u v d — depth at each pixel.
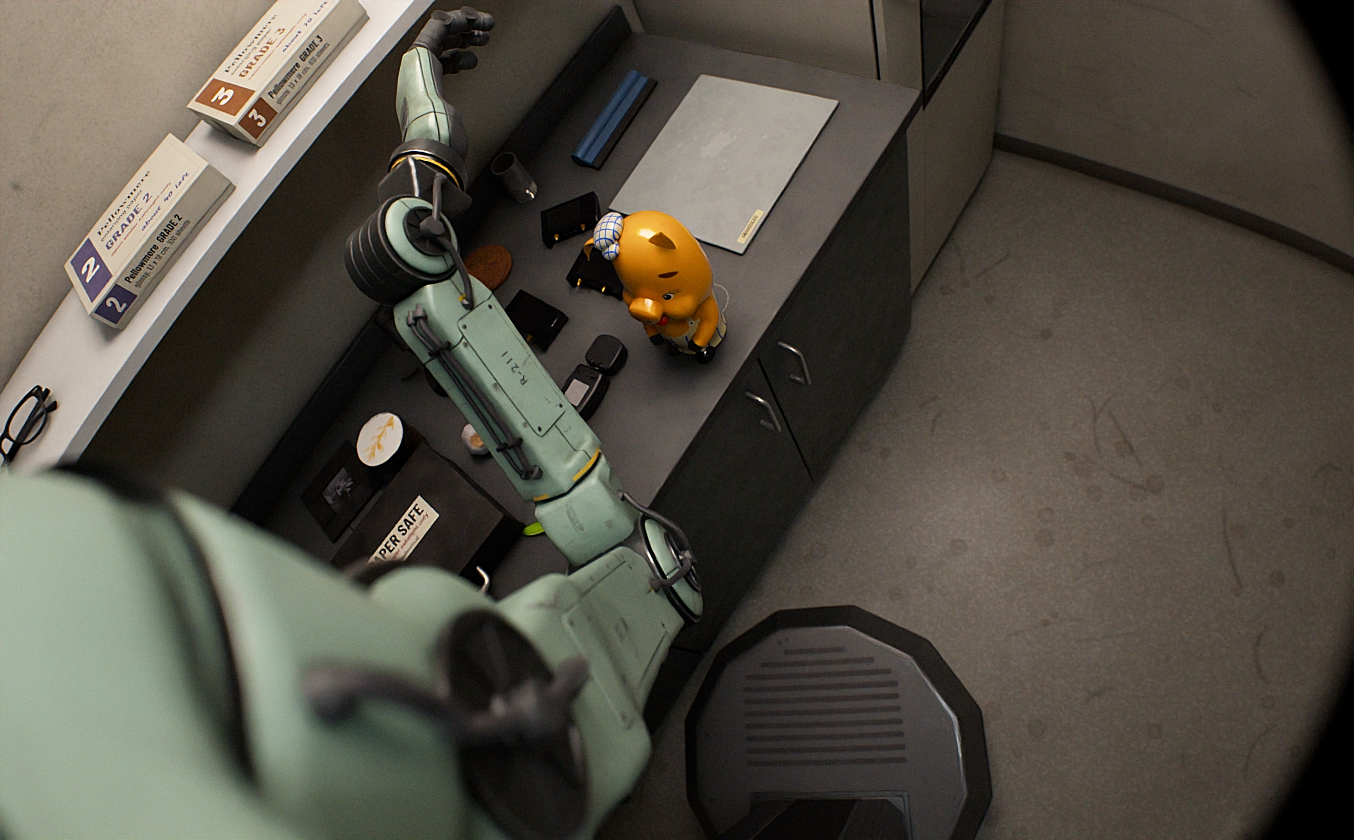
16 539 0.084
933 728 1.133
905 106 0.969
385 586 0.175
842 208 0.940
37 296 0.736
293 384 1.073
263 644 0.101
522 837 0.149
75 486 0.105
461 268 0.510
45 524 0.090
